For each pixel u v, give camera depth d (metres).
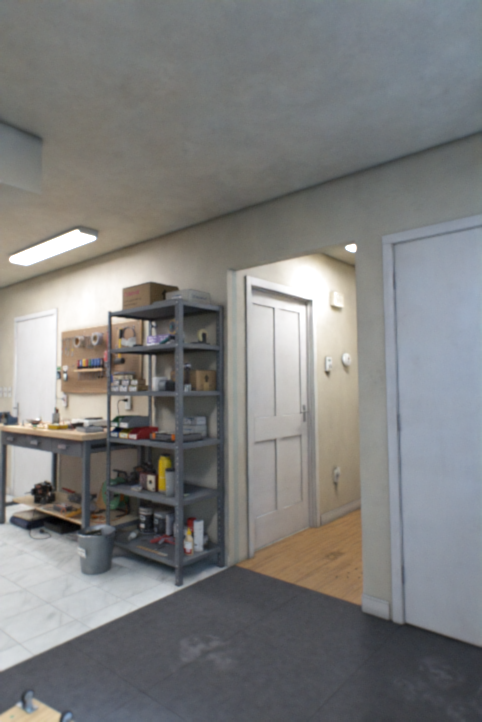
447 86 1.958
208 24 1.610
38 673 2.057
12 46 1.706
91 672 2.061
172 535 3.460
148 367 3.828
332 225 2.831
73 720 1.765
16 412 5.448
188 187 2.933
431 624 2.368
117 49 1.726
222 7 1.538
